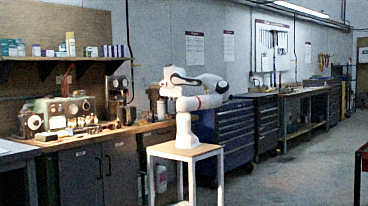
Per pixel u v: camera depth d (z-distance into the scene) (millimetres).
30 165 2104
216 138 3916
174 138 3132
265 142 5033
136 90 3757
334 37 9370
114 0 3463
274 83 6260
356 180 1953
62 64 3025
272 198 3696
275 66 6455
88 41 3223
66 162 2277
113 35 3475
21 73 2747
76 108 2731
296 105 7442
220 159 2767
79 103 2765
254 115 4821
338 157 5243
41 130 2457
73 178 2324
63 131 2418
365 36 10728
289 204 3526
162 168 3471
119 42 3540
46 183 2205
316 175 4422
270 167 4820
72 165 2314
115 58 3093
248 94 5207
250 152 4575
